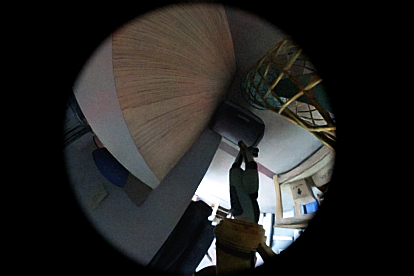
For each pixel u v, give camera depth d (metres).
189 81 0.137
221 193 2.122
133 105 0.069
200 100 0.240
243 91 0.465
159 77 0.078
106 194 0.136
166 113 0.135
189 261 0.078
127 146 0.086
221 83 0.341
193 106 0.220
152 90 0.082
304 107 0.311
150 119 0.107
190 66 0.110
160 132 0.147
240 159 0.113
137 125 0.089
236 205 0.067
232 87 0.628
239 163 0.108
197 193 3.447
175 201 0.241
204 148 0.482
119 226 0.094
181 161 0.378
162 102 0.111
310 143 0.374
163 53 0.057
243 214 0.054
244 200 0.064
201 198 3.862
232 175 0.098
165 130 0.160
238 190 0.077
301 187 0.390
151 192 0.231
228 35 0.111
